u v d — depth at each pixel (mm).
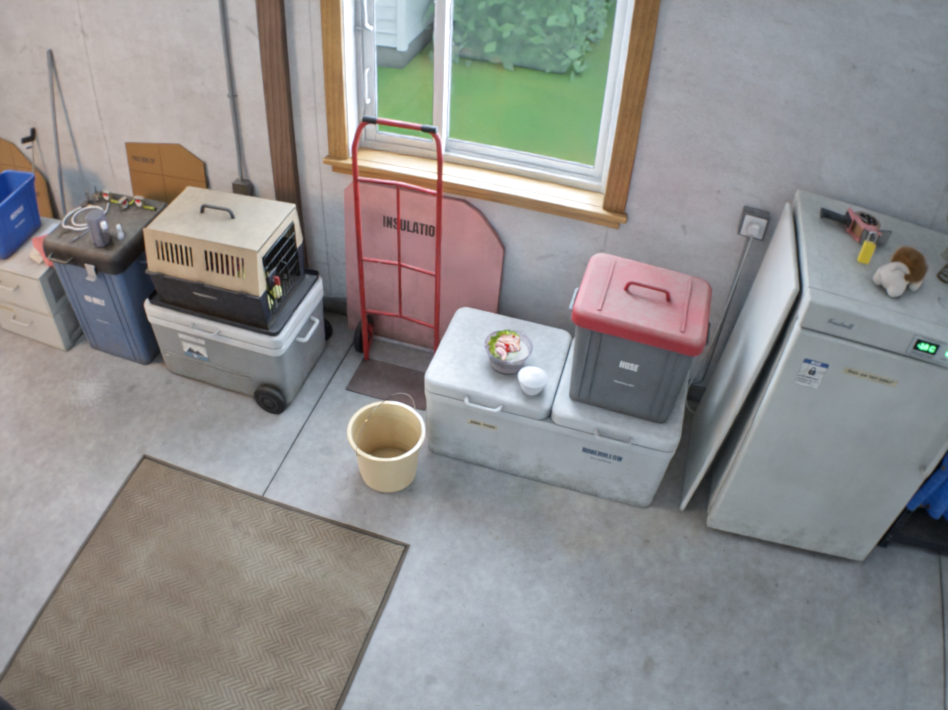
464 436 2936
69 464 2945
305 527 2793
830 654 2412
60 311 3306
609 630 2524
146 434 3088
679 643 2480
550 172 2962
